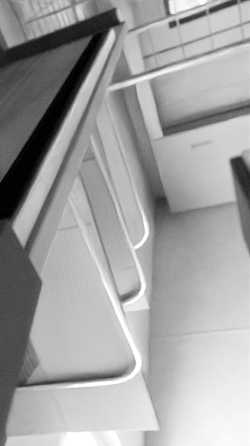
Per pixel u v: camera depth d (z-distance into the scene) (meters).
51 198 0.338
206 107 2.532
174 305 2.125
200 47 2.346
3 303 0.065
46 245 0.306
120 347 0.583
